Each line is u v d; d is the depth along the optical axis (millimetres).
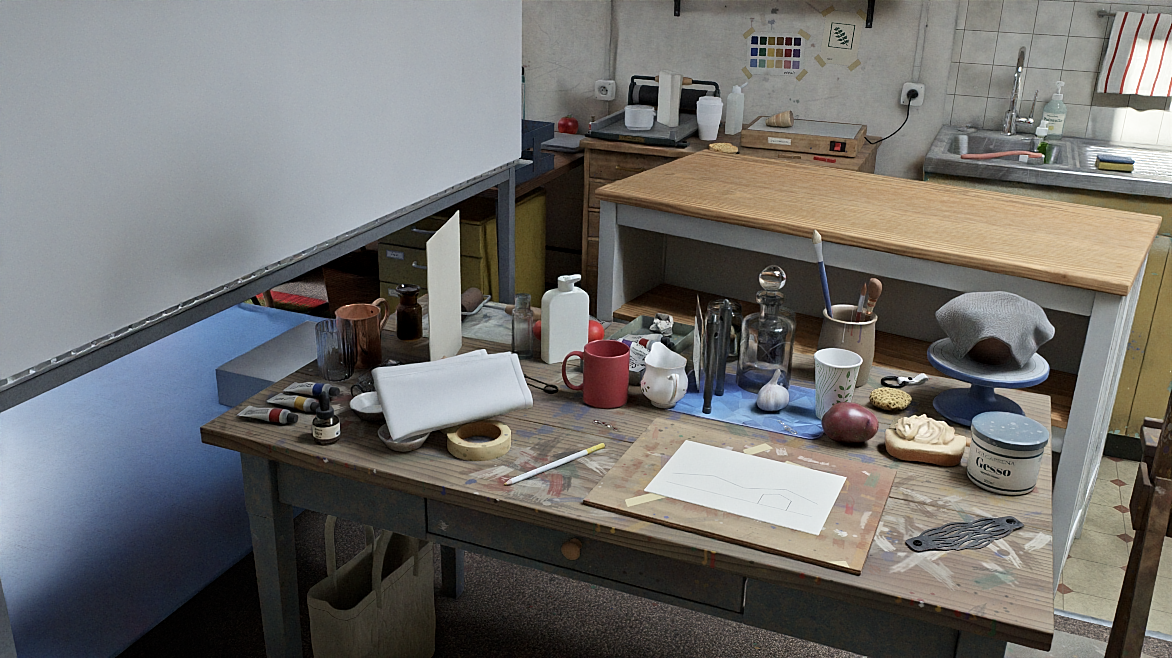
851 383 1758
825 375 1755
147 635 2376
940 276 2269
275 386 1868
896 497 1563
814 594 1441
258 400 1813
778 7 3744
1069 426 2209
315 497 1742
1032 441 1544
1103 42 3389
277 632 1868
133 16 1702
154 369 3178
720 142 3575
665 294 2898
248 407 1758
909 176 3765
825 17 3695
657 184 2722
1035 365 1783
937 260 2245
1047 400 1899
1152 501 1536
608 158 3553
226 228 1989
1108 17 3361
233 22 1917
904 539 1456
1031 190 3084
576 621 2464
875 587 1349
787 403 1808
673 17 3898
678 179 2780
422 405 1650
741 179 2800
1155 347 3097
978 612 1305
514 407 1681
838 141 3384
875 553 1422
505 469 1610
